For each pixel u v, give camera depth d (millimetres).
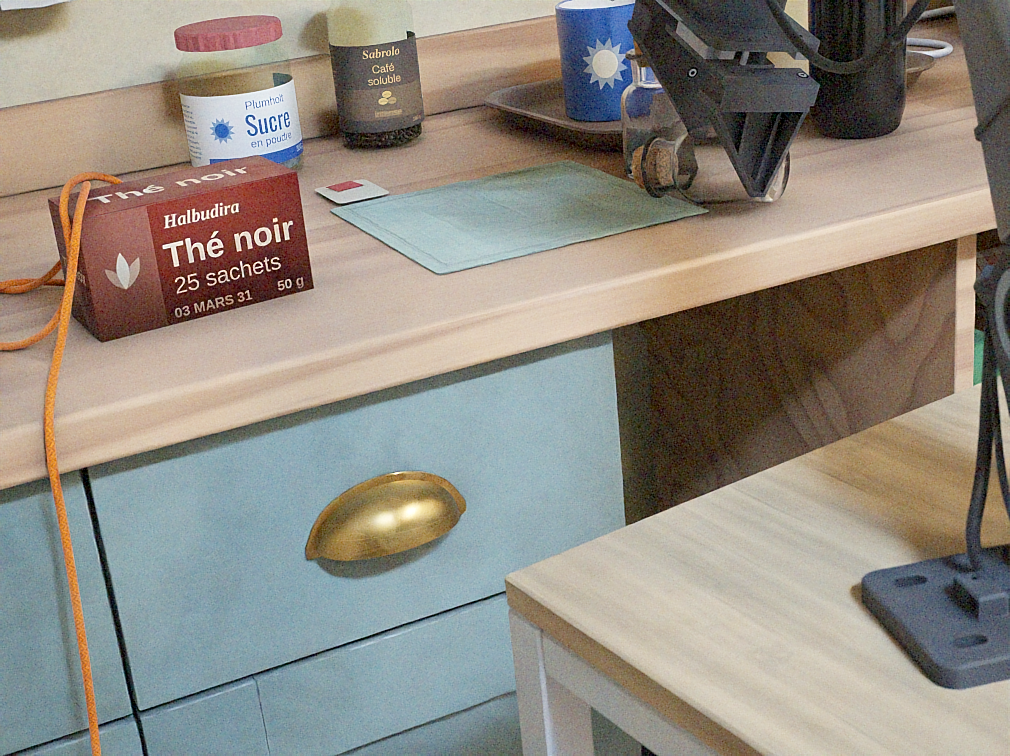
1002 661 546
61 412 791
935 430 750
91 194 912
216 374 822
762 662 574
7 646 830
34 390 825
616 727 1044
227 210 904
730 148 941
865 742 523
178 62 1293
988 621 568
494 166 1196
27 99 1248
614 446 972
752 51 911
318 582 905
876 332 1188
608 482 978
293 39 1331
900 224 996
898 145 1144
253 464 863
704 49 915
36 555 822
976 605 569
